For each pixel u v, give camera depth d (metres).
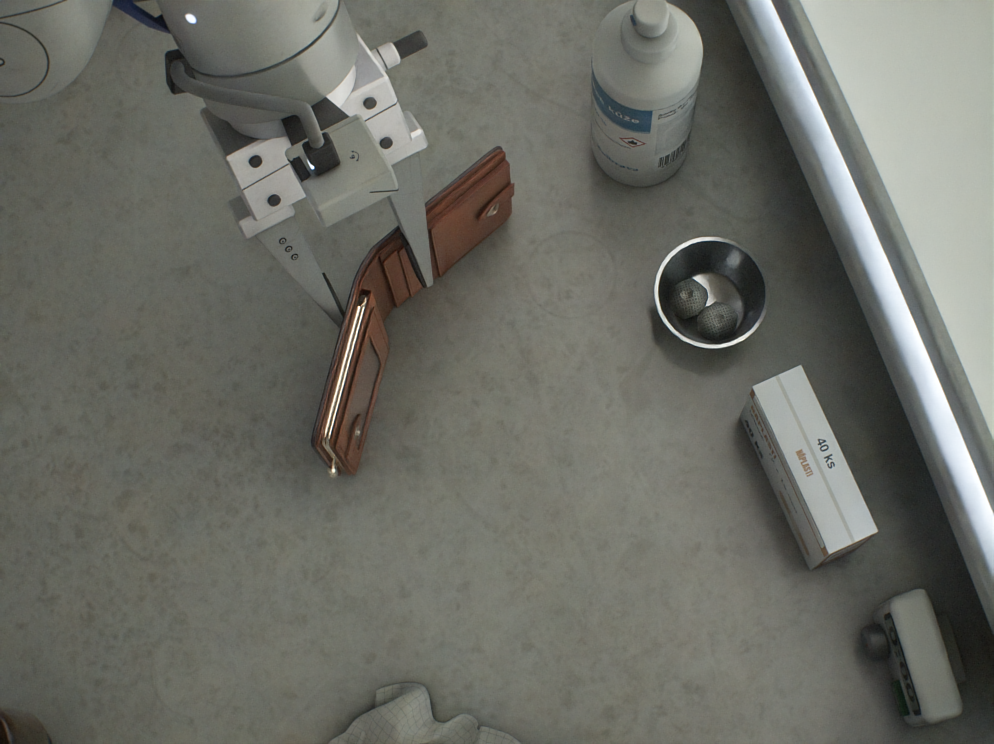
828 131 0.907
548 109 1.013
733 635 0.941
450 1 1.031
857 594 0.943
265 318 0.992
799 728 0.928
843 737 0.926
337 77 0.759
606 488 0.962
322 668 0.946
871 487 0.956
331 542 0.961
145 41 1.034
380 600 0.953
